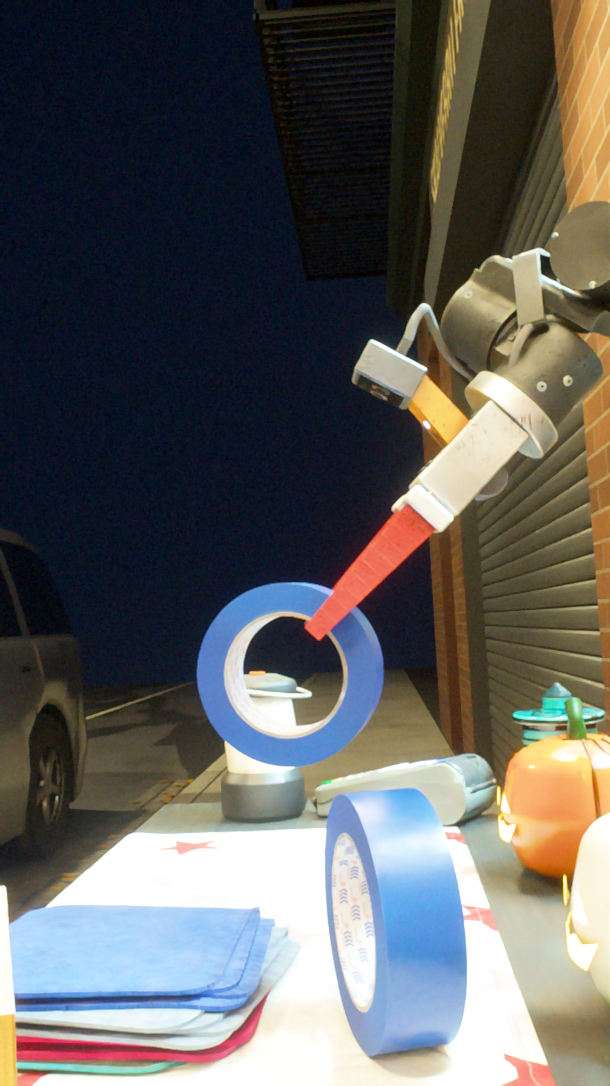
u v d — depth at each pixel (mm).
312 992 556
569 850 724
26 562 5390
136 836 994
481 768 1014
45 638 5252
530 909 693
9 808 4503
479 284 695
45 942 560
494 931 647
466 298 694
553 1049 469
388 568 632
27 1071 472
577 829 719
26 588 5214
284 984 571
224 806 1069
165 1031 460
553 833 727
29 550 5545
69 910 623
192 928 573
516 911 690
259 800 1045
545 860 737
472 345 690
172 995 486
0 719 4467
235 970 512
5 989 294
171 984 484
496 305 681
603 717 997
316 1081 447
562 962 585
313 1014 524
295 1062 468
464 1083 437
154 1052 469
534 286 663
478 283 696
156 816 1115
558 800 728
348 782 1035
